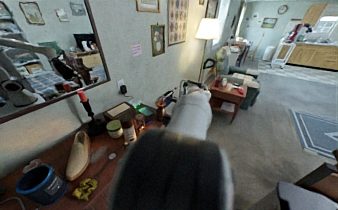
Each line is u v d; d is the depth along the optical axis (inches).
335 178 29.64
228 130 81.17
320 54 183.82
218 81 77.04
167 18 49.97
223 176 3.46
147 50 46.64
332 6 171.43
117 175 3.77
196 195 3.17
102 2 28.74
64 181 22.12
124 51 38.15
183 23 61.49
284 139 76.19
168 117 28.91
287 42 174.93
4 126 22.00
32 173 19.61
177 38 61.27
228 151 68.10
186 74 88.60
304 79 158.43
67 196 21.28
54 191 19.82
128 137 27.55
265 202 10.04
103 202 24.50
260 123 87.61
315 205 8.32
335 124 88.56
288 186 9.24
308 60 193.26
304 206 8.26
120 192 3.44
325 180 31.07
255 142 73.69
